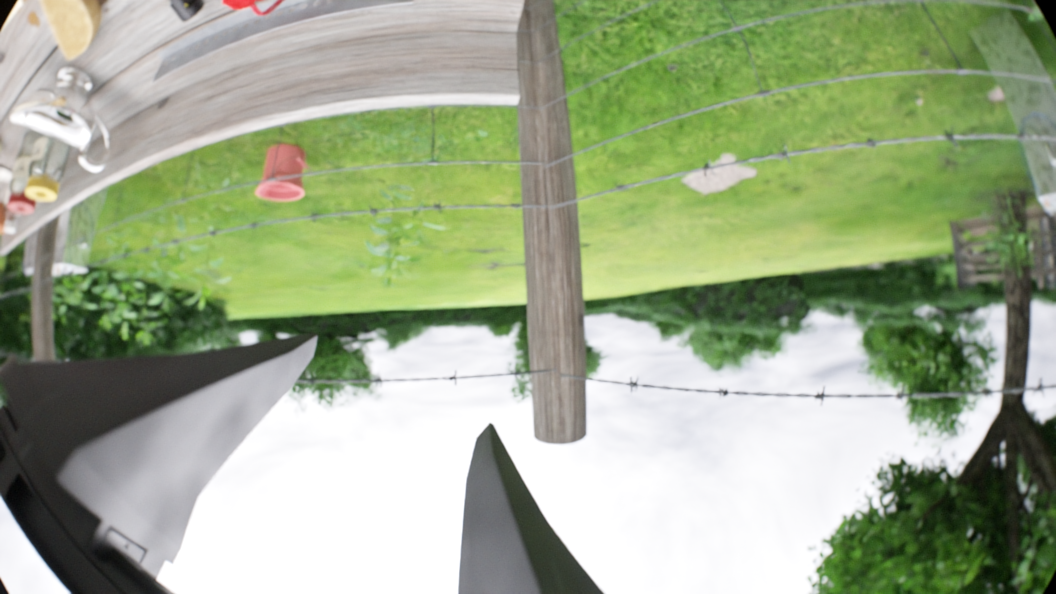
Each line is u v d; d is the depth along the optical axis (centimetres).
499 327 4134.9
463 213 353.4
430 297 1869.9
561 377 56.0
